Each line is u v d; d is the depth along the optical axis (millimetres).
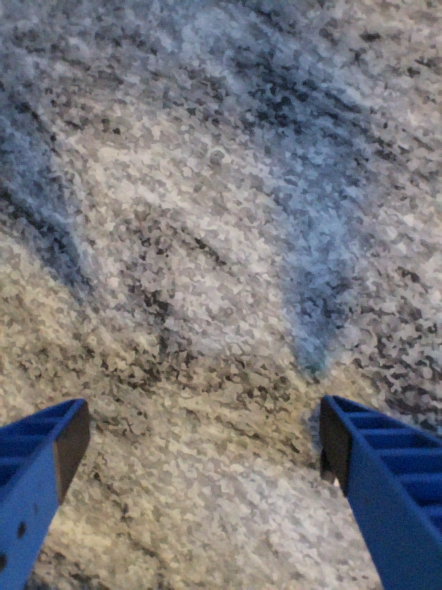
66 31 163
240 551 158
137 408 163
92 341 166
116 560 167
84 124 163
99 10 161
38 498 95
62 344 168
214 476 158
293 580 154
